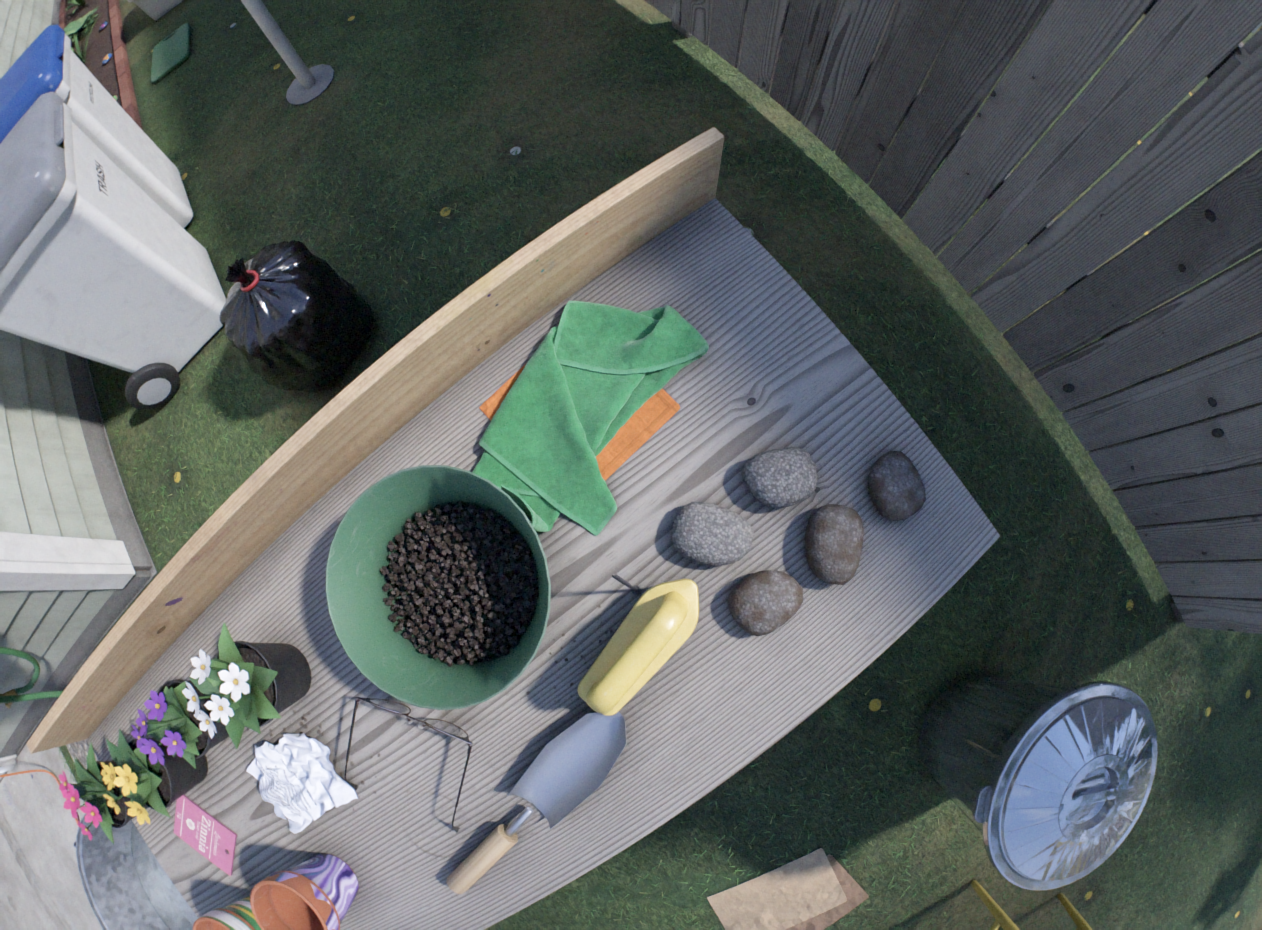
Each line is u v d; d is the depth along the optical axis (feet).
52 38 2.526
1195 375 2.948
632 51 5.431
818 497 1.983
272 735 1.841
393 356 1.662
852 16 3.512
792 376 2.050
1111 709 2.775
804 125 5.051
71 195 2.451
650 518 1.976
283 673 1.681
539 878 1.767
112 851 2.353
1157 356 3.202
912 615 1.915
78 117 2.983
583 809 1.815
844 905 4.083
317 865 1.631
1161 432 3.560
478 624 1.817
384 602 1.849
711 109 5.283
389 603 1.838
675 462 2.005
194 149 5.399
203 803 1.777
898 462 1.916
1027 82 2.751
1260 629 3.236
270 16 4.263
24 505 3.192
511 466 1.976
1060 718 2.807
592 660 1.901
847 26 3.635
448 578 1.908
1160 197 2.451
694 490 1.989
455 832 1.794
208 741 1.561
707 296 2.099
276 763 1.792
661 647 1.649
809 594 1.932
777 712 1.868
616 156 5.189
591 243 1.865
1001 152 3.367
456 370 1.973
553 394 1.981
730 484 1.992
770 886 4.133
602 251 1.965
